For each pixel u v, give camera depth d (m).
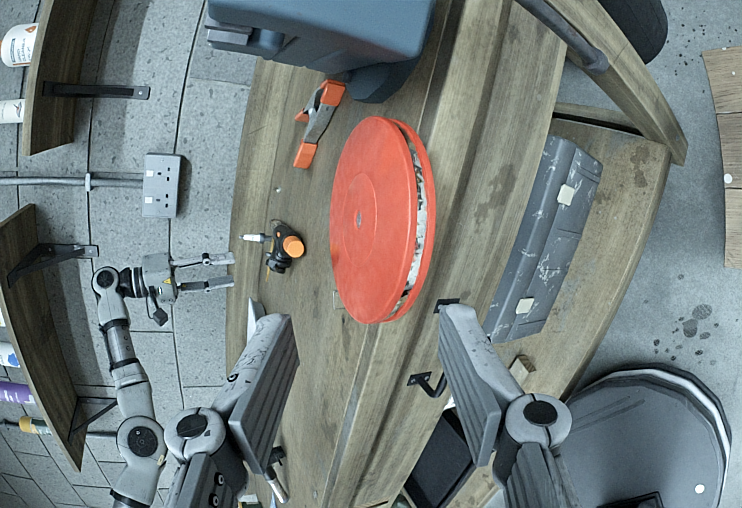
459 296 0.375
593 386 0.641
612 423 0.577
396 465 0.498
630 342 0.765
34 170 0.479
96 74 0.486
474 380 0.085
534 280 0.710
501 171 0.326
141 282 0.539
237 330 0.887
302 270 0.498
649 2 0.475
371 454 0.446
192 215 0.734
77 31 0.372
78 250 0.596
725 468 0.313
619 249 0.657
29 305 0.491
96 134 0.540
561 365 0.780
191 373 0.902
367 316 0.250
